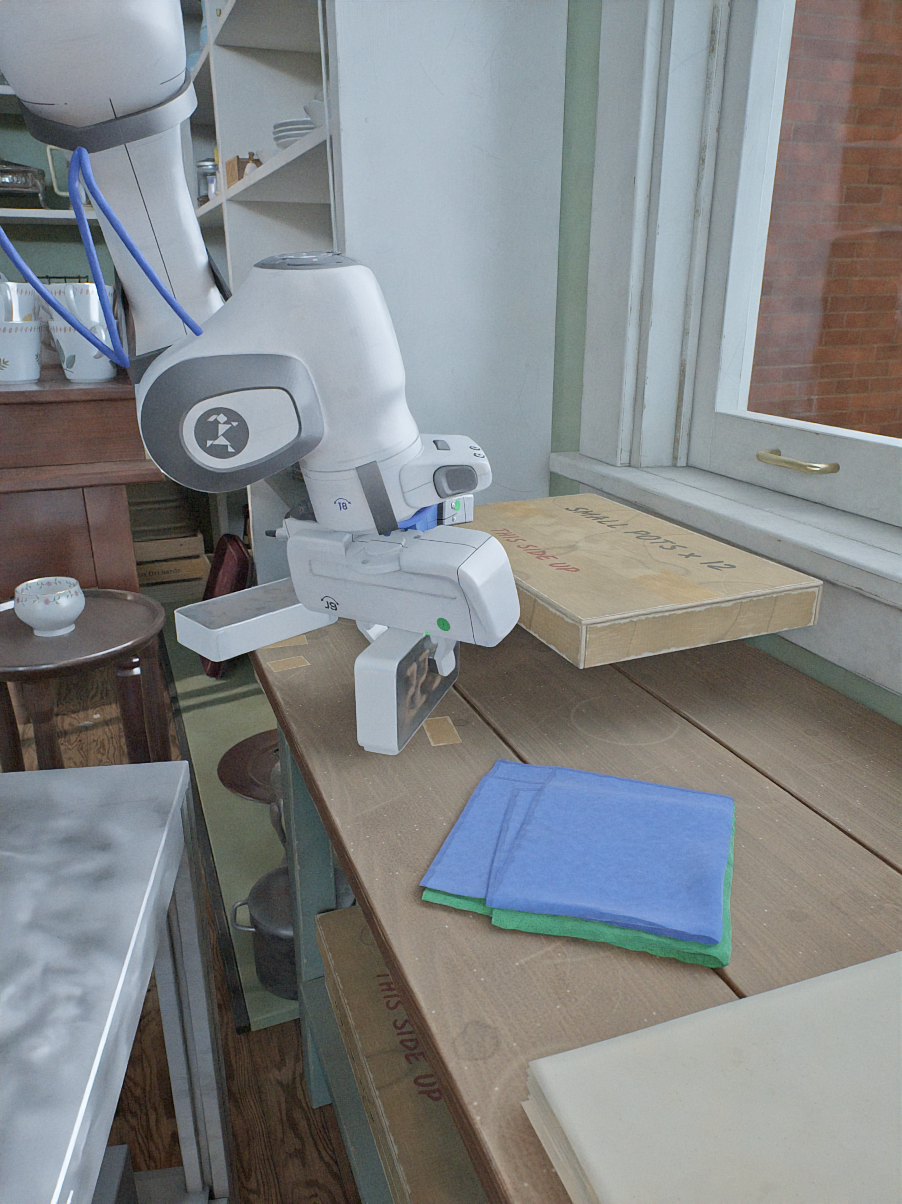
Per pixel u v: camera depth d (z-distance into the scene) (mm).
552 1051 402
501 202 1104
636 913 466
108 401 1055
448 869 516
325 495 600
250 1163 1010
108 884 564
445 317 1126
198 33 2536
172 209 577
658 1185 321
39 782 681
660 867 507
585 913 467
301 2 1489
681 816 555
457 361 1151
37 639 926
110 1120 460
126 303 613
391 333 569
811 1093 358
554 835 536
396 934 474
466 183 1081
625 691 756
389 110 1022
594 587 685
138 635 917
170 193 571
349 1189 980
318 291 528
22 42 433
